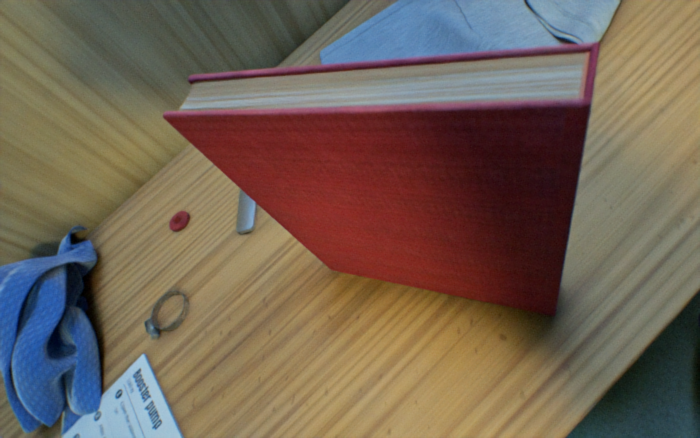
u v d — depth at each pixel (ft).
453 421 0.867
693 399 2.844
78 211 1.720
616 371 0.800
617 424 2.936
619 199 0.967
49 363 1.189
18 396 1.205
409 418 0.903
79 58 1.424
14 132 1.430
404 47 1.565
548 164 0.436
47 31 1.331
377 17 1.743
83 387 1.251
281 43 1.851
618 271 0.889
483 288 0.879
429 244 0.752
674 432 2.796
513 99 0.389
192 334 1.269
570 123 0.373
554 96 0.371
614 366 0.806
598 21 1.196
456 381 0.904
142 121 1.672
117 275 1.563
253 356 1.142
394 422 0.911
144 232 1.635
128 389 1.239
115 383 1.271
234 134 0.611
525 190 0.494
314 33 1.906
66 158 1.577
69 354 1.292
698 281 0.823
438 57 0.452
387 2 1.796
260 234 1.375
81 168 1.631
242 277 1.308
